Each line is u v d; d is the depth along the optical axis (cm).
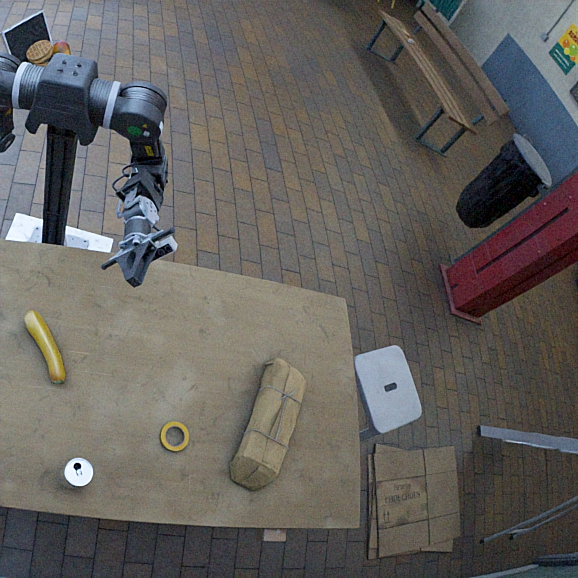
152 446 99.9
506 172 148.6
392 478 167.6
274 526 94.3
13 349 106.2
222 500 96.2
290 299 113.0
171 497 96.4
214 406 103.1
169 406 102.9
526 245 137.9
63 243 133.5
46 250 114.8
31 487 96.5
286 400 96.0
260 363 106.8
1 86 74.2
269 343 108.6
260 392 101.8
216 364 106.4
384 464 169.7
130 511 95.3
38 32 226.6
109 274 113.1
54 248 115.1
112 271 113.4
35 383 103.8
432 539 157.7
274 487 97.2
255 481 94.0
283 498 96.4
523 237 139.6
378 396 114.6
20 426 100.6
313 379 105.9
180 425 100.3
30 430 100.4
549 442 123.9
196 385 104.6
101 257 114.6
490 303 180.4
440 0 330.9
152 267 114.2
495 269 163.5
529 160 128.6
